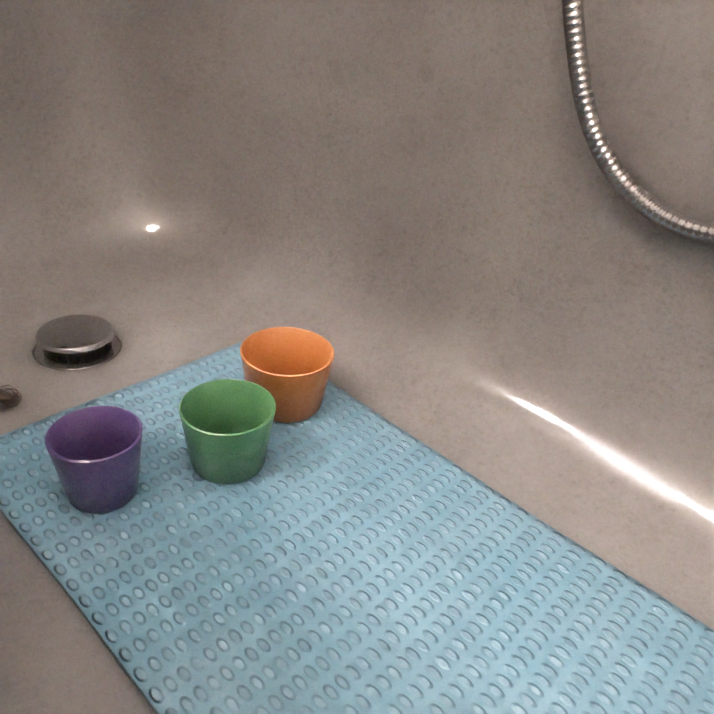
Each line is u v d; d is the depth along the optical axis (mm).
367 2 583
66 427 437
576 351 533
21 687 336
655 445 501
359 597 403
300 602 396
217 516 445
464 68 542
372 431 540
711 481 478
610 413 520
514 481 512
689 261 466
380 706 348
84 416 445
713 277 458
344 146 640
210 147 729
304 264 697
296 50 643
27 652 353
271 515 451
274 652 367
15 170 673
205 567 409
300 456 505
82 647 362
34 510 433
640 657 391
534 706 358
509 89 521
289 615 387
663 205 453
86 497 423
